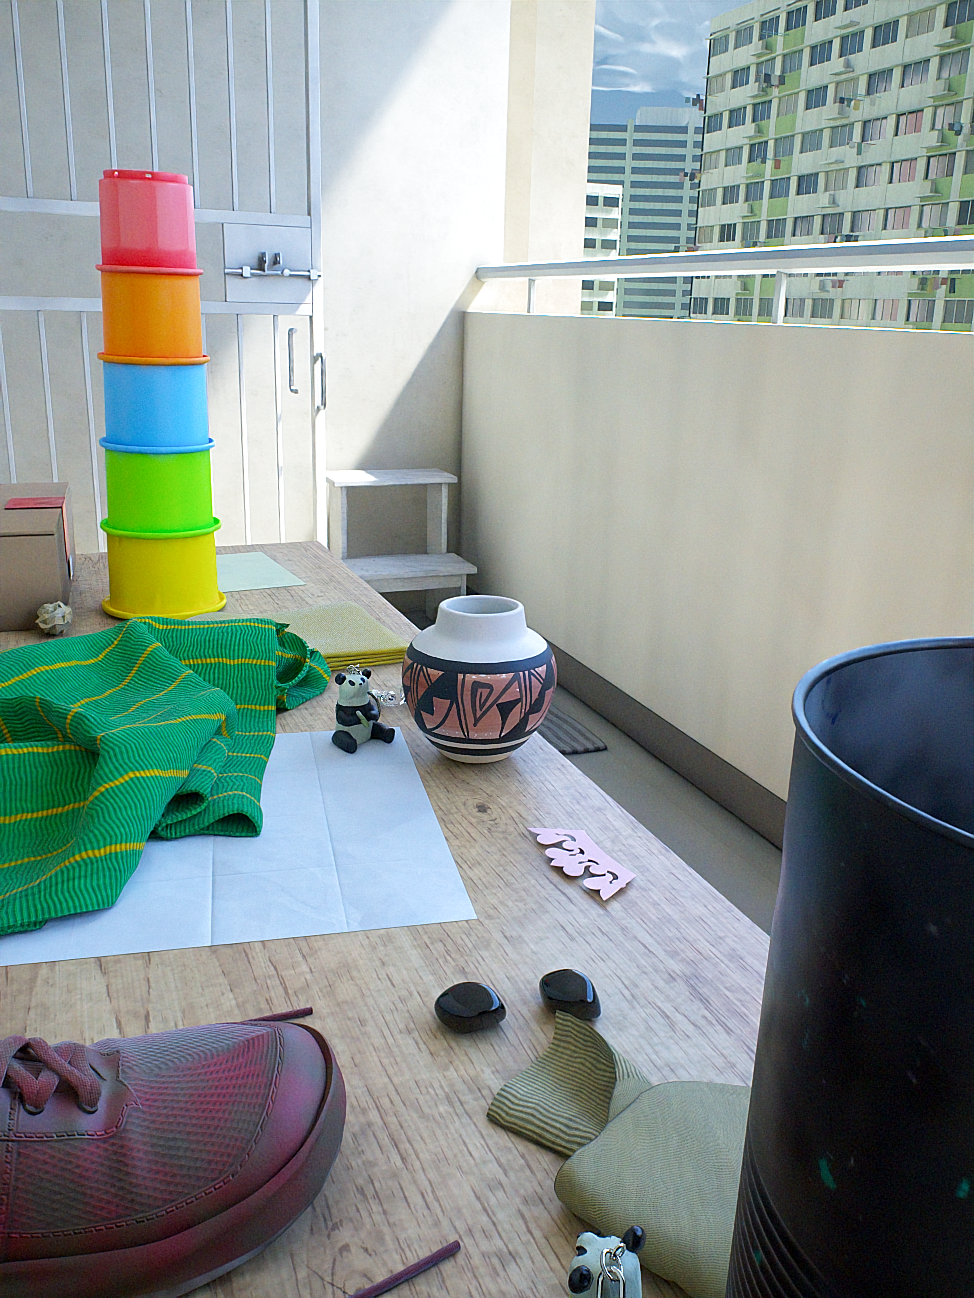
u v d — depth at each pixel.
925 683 0.196
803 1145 0.153
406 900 0.483
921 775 0.202
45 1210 0.273
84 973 0.424
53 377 3.117
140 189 0.792
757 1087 0.173
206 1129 0.295
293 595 0.979
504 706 0.589
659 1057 0.386
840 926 0.141
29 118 2.909
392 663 0.802
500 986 0.424
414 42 3.218
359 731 0.648
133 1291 0.281
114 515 0.872
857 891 0.137
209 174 3.115
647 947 0.453
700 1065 0.383
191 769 0.558
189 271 0.825
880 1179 0.139
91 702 0.639
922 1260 0.136
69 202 2.537
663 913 0.479
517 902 0.485
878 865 0.133
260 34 3.059
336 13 3.116
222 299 3.227
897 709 0.195
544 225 3.530
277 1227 0.295
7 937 0.445
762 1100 0.169
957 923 0.124
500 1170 0.333
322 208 3.258
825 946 0.145
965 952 0.124
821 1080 0.148
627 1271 0.251
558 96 3.425
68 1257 0.276
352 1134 0.346
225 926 0.458
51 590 0.850
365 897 0.484
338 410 3.454
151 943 0.445
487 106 3.352
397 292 3.415
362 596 0.983
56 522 0.866
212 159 3.107
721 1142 0.332
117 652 0.687
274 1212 0.295
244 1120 0.299
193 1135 0.293
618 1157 0.321
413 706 0.610
